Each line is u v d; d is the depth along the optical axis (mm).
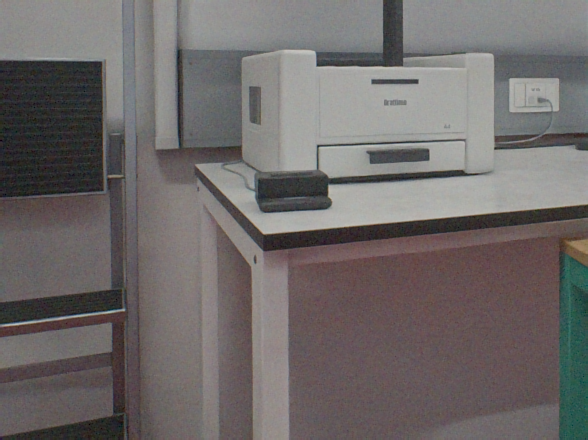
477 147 1172
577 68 1729
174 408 1412
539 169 1259
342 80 1072
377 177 1111
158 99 1349
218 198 1040
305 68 1046
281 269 771
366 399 1586
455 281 1676
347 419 1567
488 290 1714
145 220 1382
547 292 1788
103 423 1242
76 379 1336
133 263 1247
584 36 1821
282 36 1489
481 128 1175
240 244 890
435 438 1661
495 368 1727
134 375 1234
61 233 1320
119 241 1306
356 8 1557
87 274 1340
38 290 1306
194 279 1423
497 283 1725
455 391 1681
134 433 1227
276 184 873
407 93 1118
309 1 1512
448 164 1149
